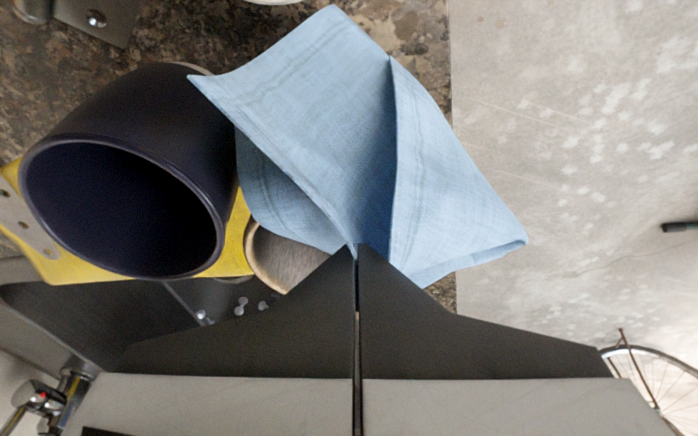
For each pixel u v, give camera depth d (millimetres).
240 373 63
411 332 71
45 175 174
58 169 183
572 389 55
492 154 1305
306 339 70
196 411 55
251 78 131
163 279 198
